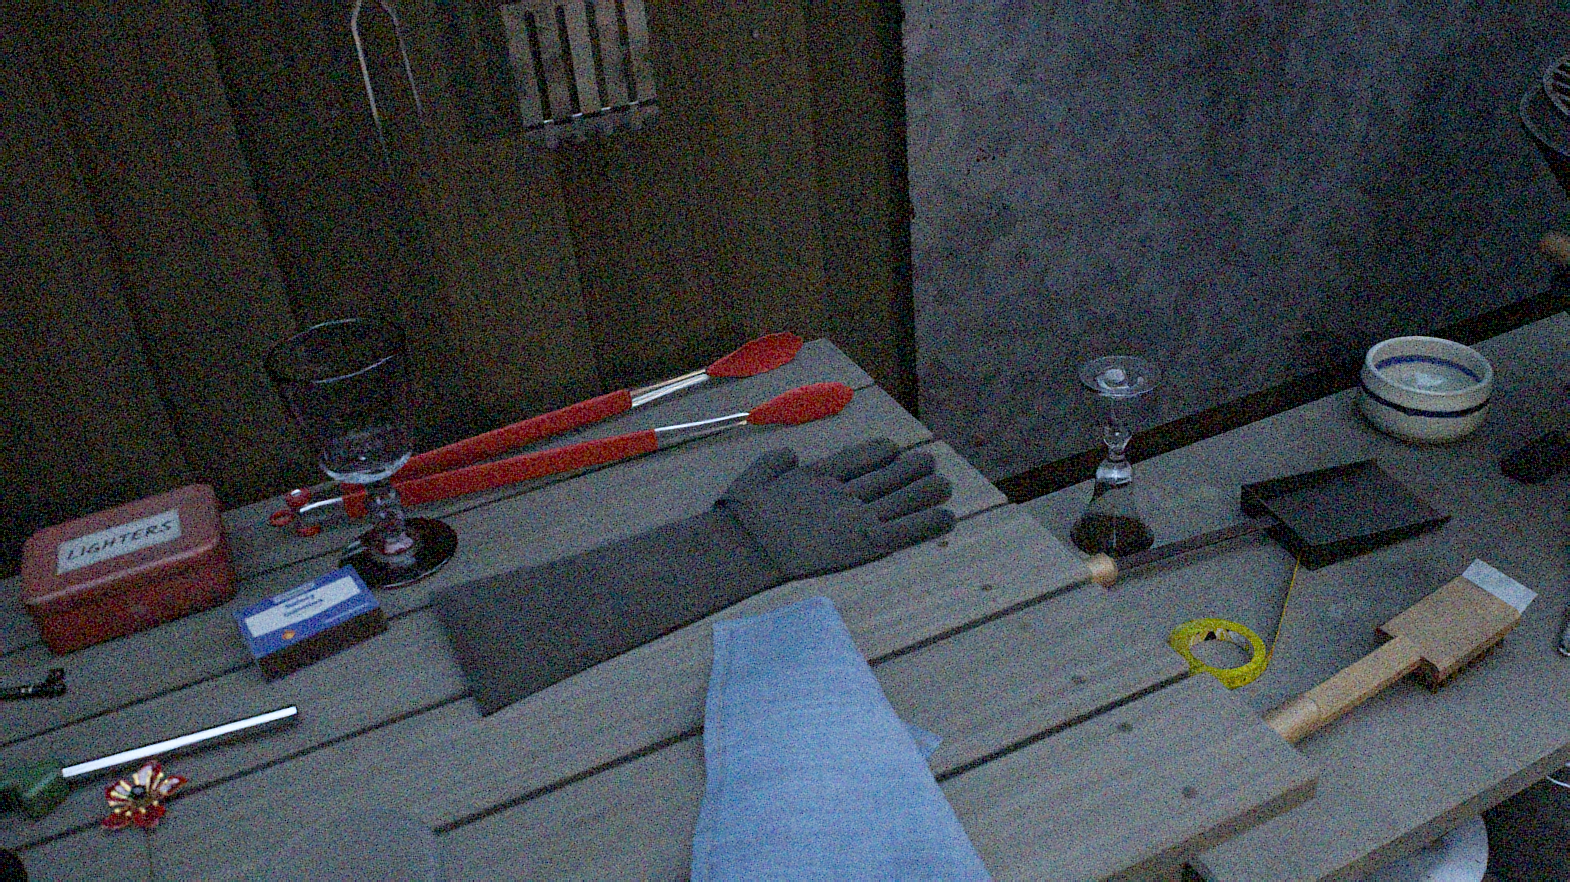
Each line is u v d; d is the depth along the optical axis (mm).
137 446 886
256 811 664
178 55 786
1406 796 904
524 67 824
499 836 639
